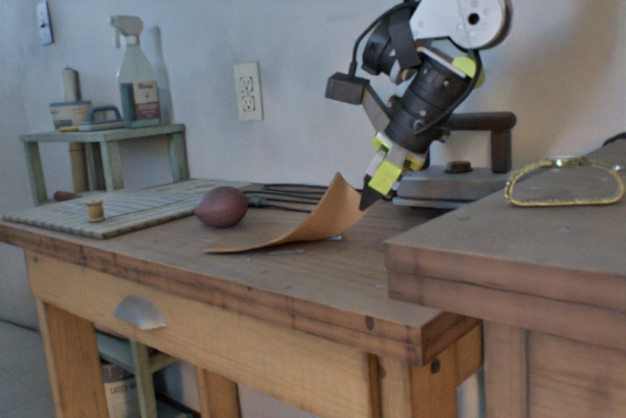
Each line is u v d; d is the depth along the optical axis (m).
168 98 1.396
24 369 2.174
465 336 0.597
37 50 1.805
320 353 0.564
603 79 0.753
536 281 0.274
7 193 2.426
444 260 0.306
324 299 0.524
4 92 2.277
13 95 2.244
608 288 0.253
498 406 0.347
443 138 0.637
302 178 1.150
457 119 0.772
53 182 1.917
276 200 1.007
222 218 0.816
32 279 1.025
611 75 0.746
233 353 0.661
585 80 0.767
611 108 0.753
